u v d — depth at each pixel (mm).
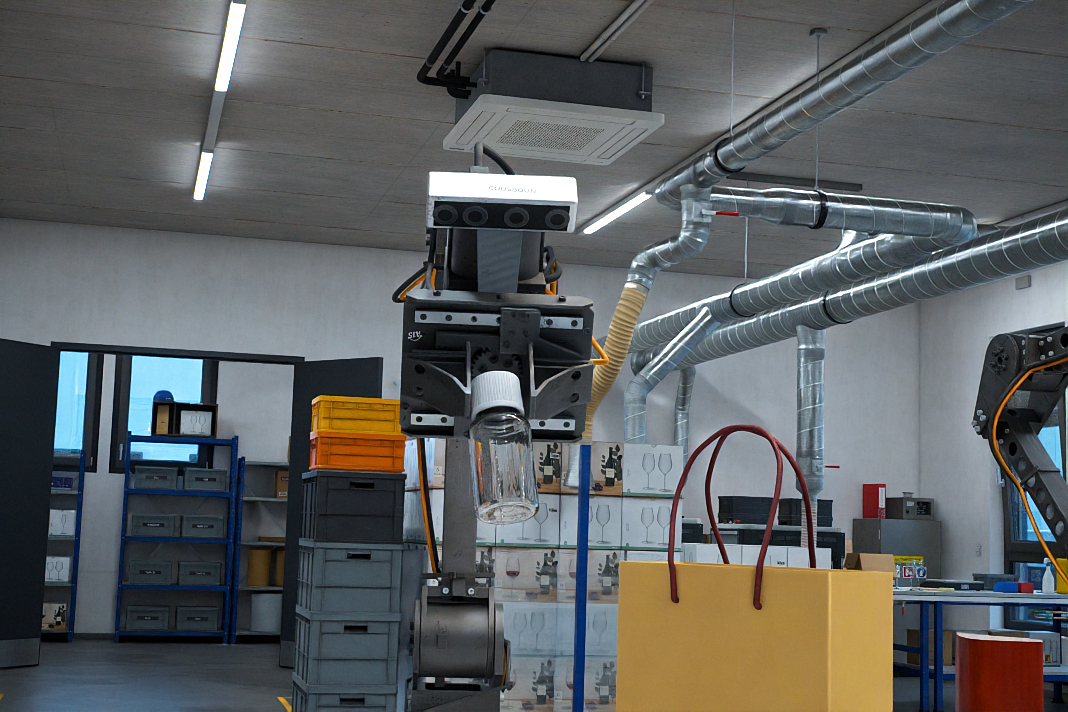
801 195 6675
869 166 9322
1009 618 12431
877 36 6877
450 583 1391
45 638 14063
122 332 11975
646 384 9660
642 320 13164
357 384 11792
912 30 4373
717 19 6750
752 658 1075
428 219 880
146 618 13931
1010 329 12424
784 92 7823
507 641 1438
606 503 6630
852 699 1042
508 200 872
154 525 14033
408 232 11885
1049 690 11603
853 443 13587
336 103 8294
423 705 1371
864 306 9202
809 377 9965
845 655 1039
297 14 6865
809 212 6671
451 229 937
